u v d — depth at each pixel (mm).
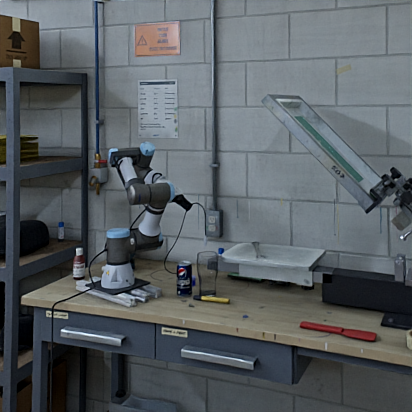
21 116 3040
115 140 2816
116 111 2814
